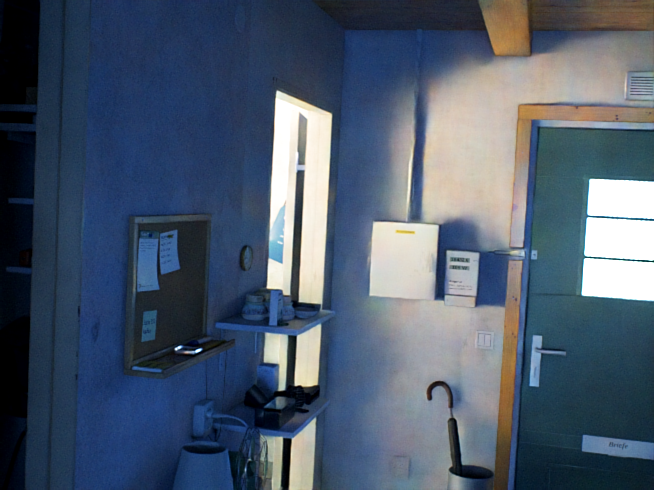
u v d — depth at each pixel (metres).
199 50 2.344
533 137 3.781
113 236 1.939
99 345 1.909
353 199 3.996
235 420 2.645
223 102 2.542
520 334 3.834
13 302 2.362
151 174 2.107
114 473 2.019
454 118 3.863
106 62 1.858
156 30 2.082
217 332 2.617
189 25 2.269
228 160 2.613
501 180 3.824
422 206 3.917
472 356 3.892
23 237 2.345
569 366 3.792
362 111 3.966
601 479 3.780
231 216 2.670
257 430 2.569
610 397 3.754
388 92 3.932
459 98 3.854
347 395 4.046
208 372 2.566
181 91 2.247
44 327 1.824
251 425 2.599
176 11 2.185
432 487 3.965
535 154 3.783
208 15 2.389
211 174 2.487
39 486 1.844
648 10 3.265
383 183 3.957
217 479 2.235
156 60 2.093
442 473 3.951
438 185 3.895
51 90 1.794
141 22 2.004
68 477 1.839
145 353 2.116
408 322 3.958
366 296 4.002
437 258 3.827
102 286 1.905
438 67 3.871
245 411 2.758
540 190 3.788
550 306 3.800
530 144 3.774
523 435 3.855
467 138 3.853
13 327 2.211
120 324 2.000
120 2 1.901
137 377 2.104
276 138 4.873
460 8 3.397
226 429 2.593
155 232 2.125
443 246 3.902
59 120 1.795
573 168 3.749
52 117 1.796
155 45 2.082
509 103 3.800
